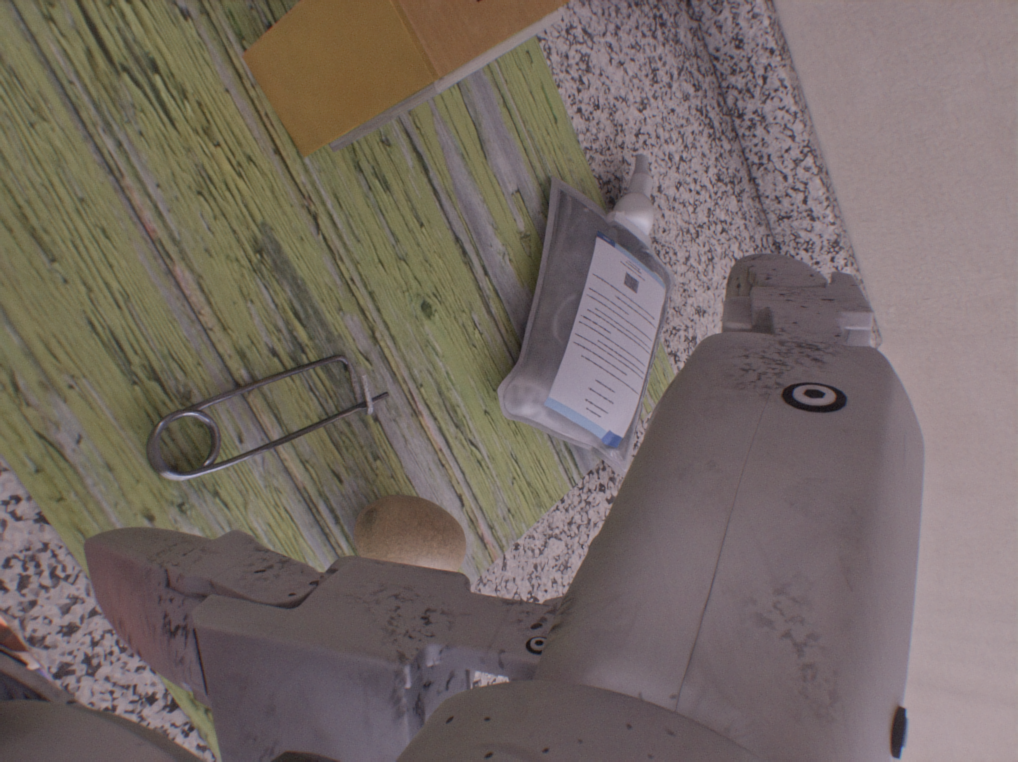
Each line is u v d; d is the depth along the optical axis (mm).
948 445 643
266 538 361
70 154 317
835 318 149
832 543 91
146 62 337
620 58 527
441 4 306
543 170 477
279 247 371
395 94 316
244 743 122
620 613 91
